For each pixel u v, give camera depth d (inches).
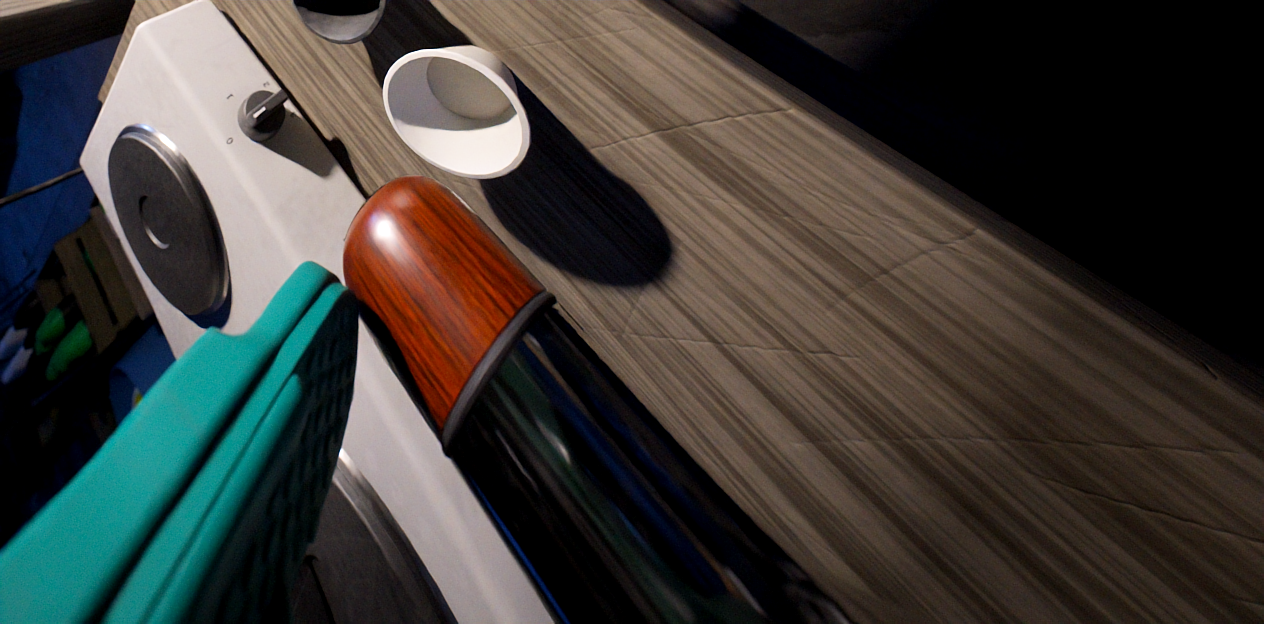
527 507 2.47
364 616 9.88
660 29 6.62
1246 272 23.63
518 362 2.67
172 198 11.80
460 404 2.71
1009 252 5.69
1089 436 5.85
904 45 25.76
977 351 6.04
